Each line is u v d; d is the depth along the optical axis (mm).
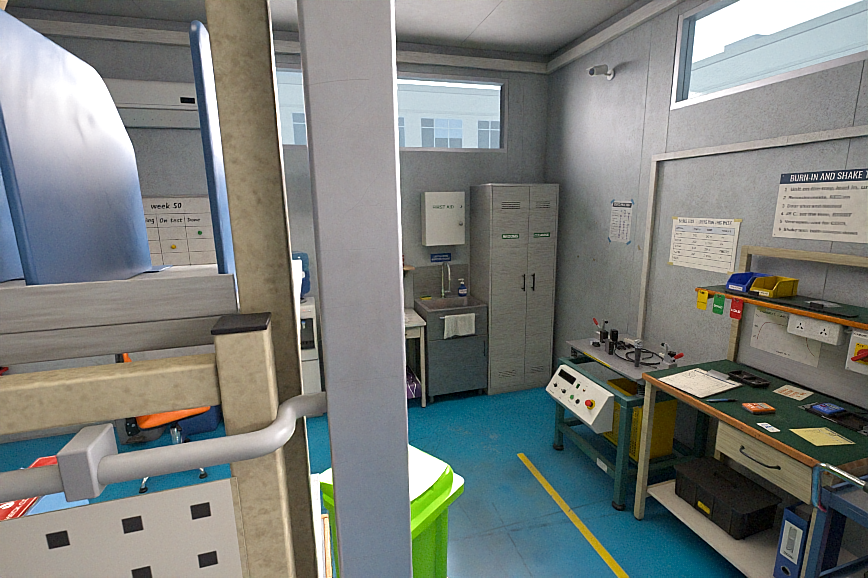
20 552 244
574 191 3492
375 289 289
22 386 235
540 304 3632
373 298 290
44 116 327
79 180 371
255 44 272
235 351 260
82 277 364
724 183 2229
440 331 3405
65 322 272
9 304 262
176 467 240
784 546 1615
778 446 1461
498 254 3425
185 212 3101
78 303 272
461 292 3798
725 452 1671
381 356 300
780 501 1860
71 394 242
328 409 298
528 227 3460
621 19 2784
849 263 1677
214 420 3156
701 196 2365
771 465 1501
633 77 2784
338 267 279
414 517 1397
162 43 2855
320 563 495
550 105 3738
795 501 2003
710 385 1900
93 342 279
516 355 3659
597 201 3222
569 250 3621
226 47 268
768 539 1841
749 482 1987
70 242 350
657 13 2528
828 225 1791
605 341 2530
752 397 1789
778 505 2080
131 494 2483
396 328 299
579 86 3330
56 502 498
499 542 2086
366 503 319
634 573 1901
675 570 1912
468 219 3771
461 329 3373
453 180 3662
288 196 3298
